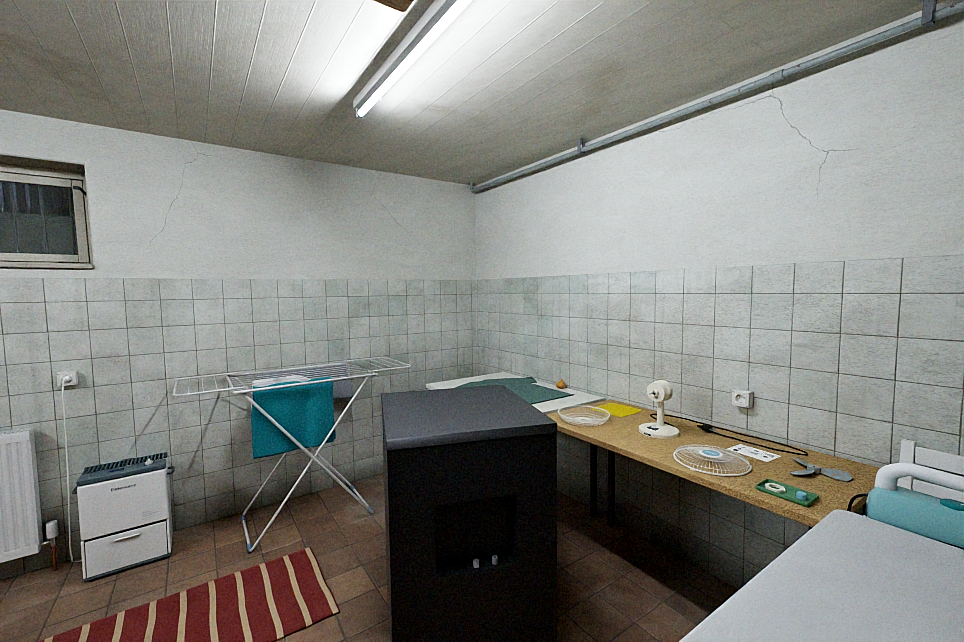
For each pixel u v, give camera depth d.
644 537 2.361
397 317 3.227
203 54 1.570
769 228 1.774
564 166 2.705
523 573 1.519
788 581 0.759
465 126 2.270
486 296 3.503
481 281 3.552
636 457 1.664
